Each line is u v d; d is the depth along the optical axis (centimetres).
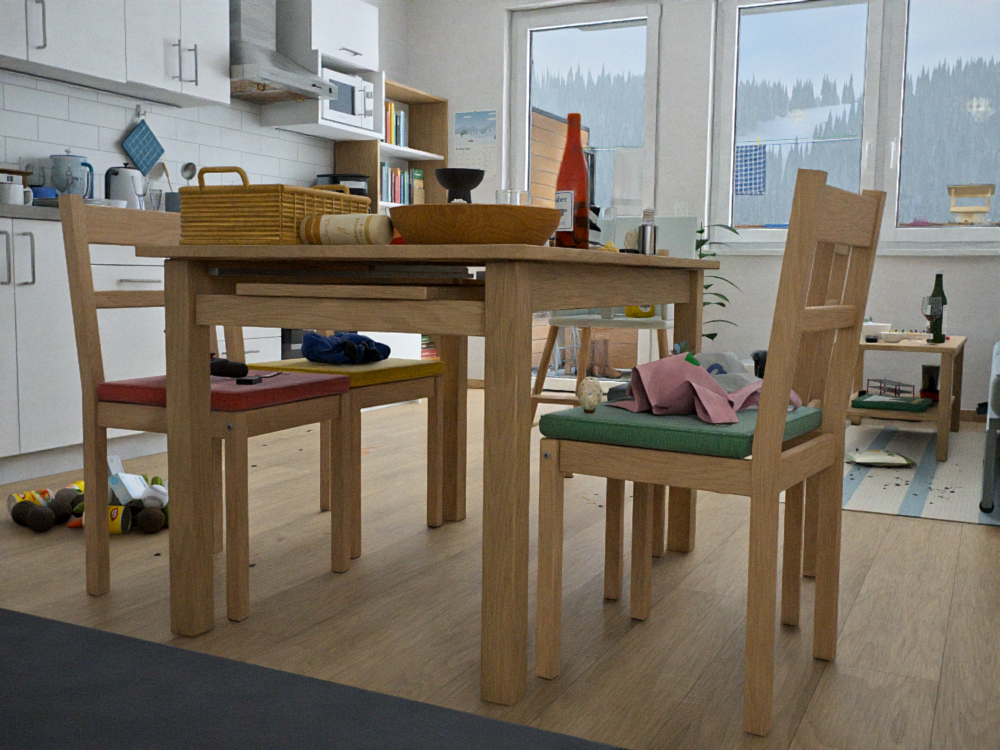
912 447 429.7
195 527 193.8
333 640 194.7
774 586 155.4
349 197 199.0
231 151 499.7
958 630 205.2
